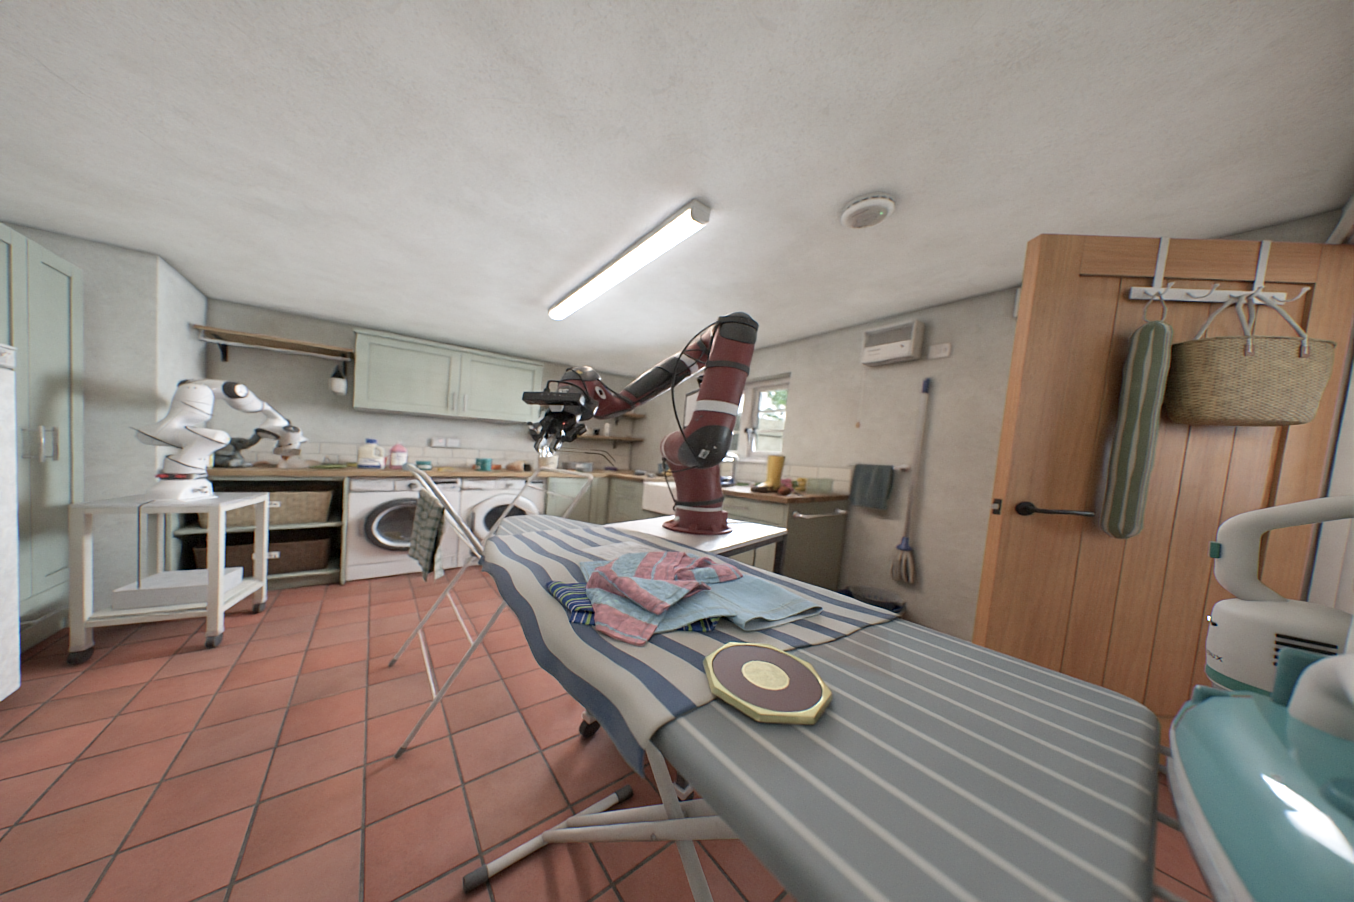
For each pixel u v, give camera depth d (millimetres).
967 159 970
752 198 1152
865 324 2131
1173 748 260
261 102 901
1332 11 633
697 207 1175
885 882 174
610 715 298
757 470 2688
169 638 1565
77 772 937
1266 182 999
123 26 745
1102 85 770
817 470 2325
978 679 346
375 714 1185
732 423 893
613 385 3834
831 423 2272
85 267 1603
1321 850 156
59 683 1259
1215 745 225
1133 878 181
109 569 1717
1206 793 209
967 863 184
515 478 2785
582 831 675
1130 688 1087
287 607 1902
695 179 1085
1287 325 1021
